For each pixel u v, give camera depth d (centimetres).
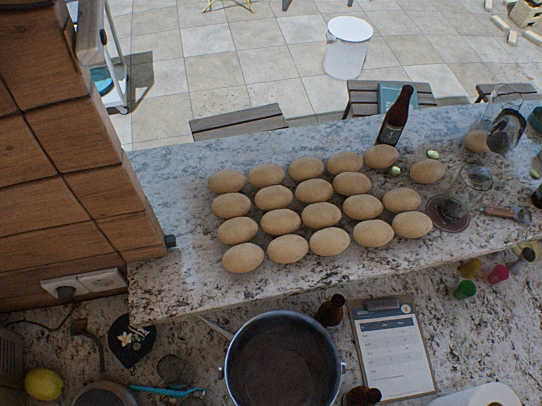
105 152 50.1
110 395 71.5
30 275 73.8
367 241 78.6
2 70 35.2
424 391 79.9
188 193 88.6
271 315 69.7
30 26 32.2
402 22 313.6
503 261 99.5
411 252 81.8
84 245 68.8
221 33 296.8
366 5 325.8
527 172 94.4
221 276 78.1
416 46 295.2
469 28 318.4
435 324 88.2
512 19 333.7
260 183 85.9
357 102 150.3
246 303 76.7
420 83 157.0
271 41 292.2
